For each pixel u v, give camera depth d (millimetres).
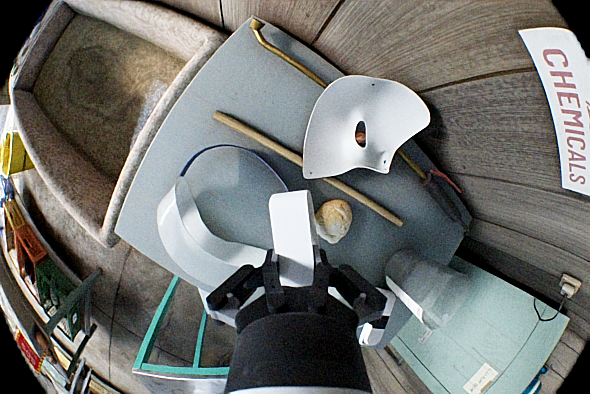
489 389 281
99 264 965
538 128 117
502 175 240
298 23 239
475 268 667
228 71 256
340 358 77
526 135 142
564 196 123
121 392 1124
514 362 271
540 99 89
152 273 1076
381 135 296
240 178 289
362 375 73
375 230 354
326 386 60
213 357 1276
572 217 117
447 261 425
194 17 333
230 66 255
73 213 302
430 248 398
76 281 753
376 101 264
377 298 141
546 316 254
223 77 257
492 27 79
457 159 313
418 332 728
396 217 349
